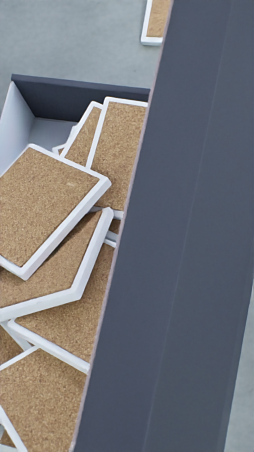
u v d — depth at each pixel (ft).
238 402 2.446
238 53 1.814
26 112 2.778
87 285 2.128
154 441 1.507
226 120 1.777
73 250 2.146
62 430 1.952
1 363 2.130
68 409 1.978
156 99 1.400
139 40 2.887
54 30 2.954
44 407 1.986
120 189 2.280
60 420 1.965
